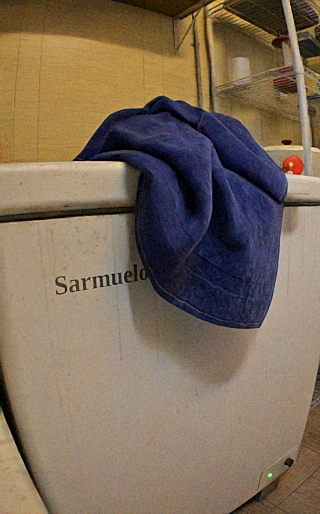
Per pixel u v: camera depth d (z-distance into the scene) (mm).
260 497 771
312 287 695
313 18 1030
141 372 454
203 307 449
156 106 480
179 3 931
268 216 468
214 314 452
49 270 368
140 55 991
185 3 930
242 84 1086
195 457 547
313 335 731
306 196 638
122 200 408
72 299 387
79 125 913
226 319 462
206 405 541
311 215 662
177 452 518
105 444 432
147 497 494
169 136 413
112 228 407
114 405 435
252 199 459
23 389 360
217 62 1181
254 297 476
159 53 1030
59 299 378
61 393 388
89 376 409
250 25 1278
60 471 393
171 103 474
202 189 383
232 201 420
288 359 676
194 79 1126
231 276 441
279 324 633
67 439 397
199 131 477
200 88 1120
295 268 643
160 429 488
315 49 1333
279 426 711
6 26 733
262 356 614
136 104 1008
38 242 357
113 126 452
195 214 397
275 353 640
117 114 466
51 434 383
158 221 377
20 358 355
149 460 484
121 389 438
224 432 584
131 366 444
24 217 360
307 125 860
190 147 403
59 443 391
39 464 378
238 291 449
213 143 465
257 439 661
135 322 440
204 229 392
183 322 487
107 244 406
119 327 427
